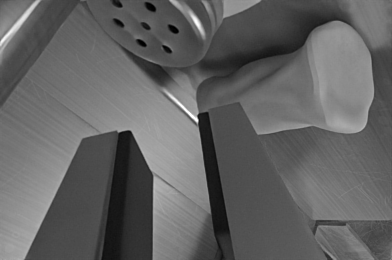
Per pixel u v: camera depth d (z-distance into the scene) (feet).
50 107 1.184
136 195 0.209
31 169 1.143
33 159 1.147
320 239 1.709
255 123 0.895
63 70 1.064
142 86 1.054
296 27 0.856
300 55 0.759
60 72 1.074
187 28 0.479
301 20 0.839
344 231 1.689
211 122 0.230
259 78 0.844
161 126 1.198
